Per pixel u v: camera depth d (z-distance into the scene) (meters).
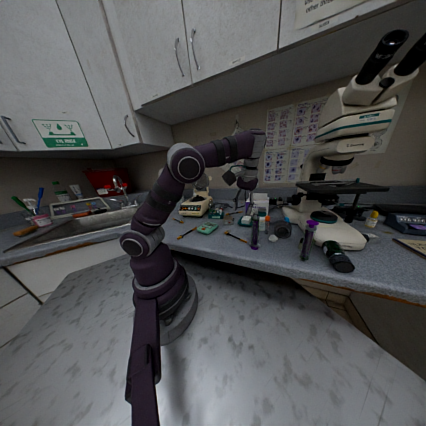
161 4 0.438
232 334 0.280
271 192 0.827
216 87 0.531
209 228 0.518
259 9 0.360
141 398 0.133
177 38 0.453
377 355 0.233
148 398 0.133
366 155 0.611
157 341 0.192
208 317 0.315
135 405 0.129
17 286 0.519
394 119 0.536
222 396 0.205
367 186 0.337
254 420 0.184
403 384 0.202
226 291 0.376
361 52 0.416
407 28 0.348
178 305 0.284
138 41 0.510
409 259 0.307
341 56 0.426
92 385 0.228
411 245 0.342
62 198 0.932
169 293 0.268
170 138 0.933
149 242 0.227
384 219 0.497
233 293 0.368
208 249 0.413
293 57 0.412
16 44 0.562
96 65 0.623
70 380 0.236
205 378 0.224
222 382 0.219
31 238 0.607
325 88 0.576
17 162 0.801
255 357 0.243
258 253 0.373
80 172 1.078
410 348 0.541
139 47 0.518
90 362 0.257
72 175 1.034
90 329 0.312
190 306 0.304
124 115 0.676
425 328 0.497
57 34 0.599
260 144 0.219
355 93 0.259
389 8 0.296
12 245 0.561
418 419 0.175
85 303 0.379
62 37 0.608
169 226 0.608
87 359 0.261
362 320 0.786
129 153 1.041
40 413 0.205
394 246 0.353
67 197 0.953
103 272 0.495
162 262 0.259
